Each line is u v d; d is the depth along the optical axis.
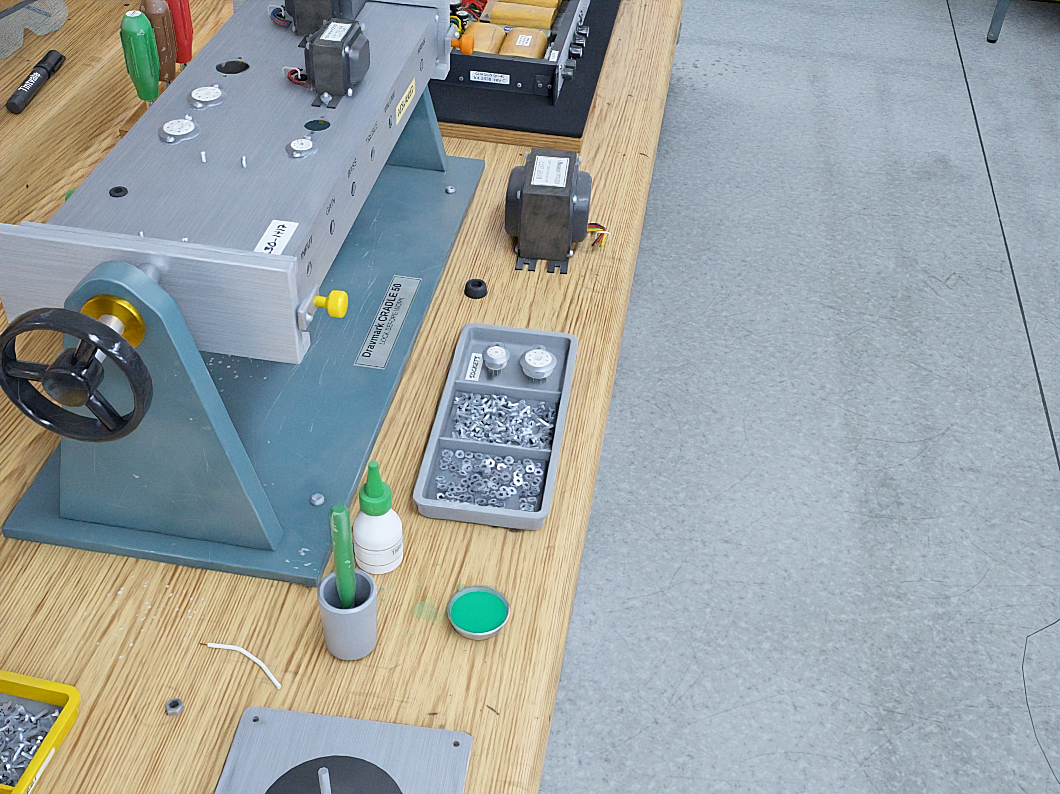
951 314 2.769
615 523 2.220
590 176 1.280
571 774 1.819
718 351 2.626
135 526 0.942
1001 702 1.953
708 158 3.274
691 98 3.543
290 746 0.805
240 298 0.847
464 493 0.997
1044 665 2.014
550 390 1.108
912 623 2.070
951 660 2.013
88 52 1.416
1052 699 1.962
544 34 1.566
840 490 2.312
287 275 0.827
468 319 1.191
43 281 0.868
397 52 1.121
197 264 0.833
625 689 1.941
